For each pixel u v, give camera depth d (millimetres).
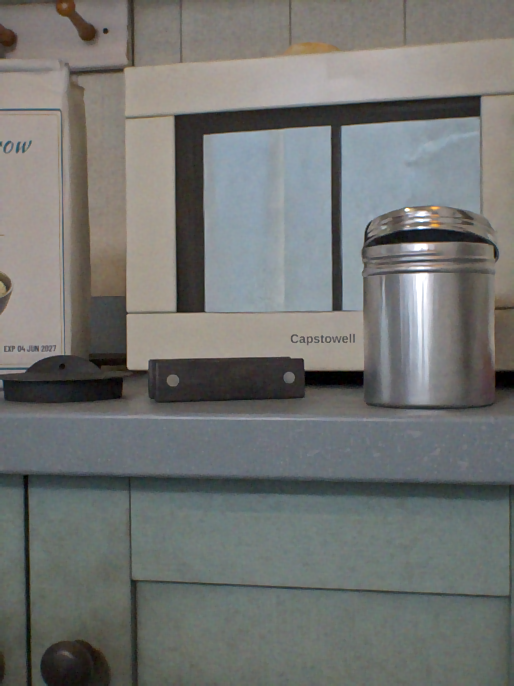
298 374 628
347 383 783
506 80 684
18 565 597
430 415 511
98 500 586
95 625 589
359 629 566
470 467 506
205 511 573
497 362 692
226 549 572
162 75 747
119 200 1185
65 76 729
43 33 1175
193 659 586
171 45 1167
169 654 588
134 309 758
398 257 548
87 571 589
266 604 576
